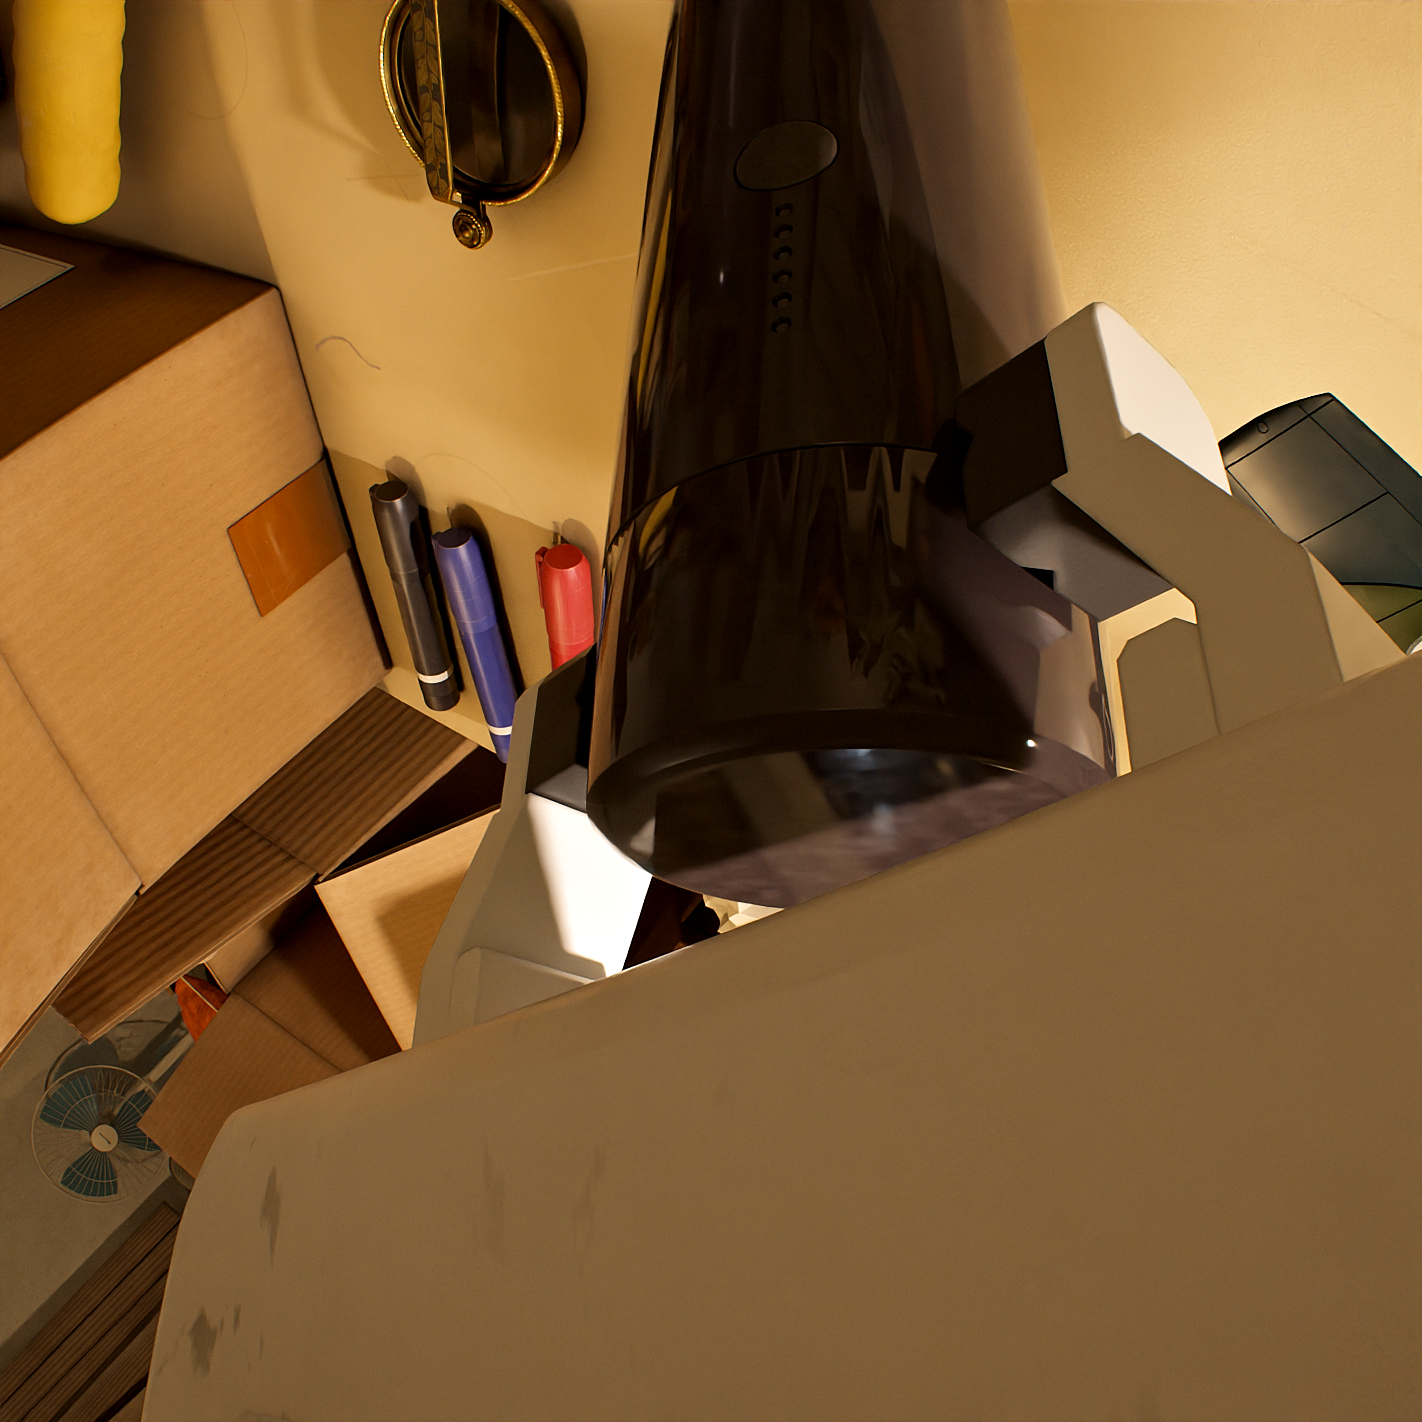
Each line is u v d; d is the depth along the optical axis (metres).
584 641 0.456
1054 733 0.094
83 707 0.438
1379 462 0.171
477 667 0.504
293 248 0.415
